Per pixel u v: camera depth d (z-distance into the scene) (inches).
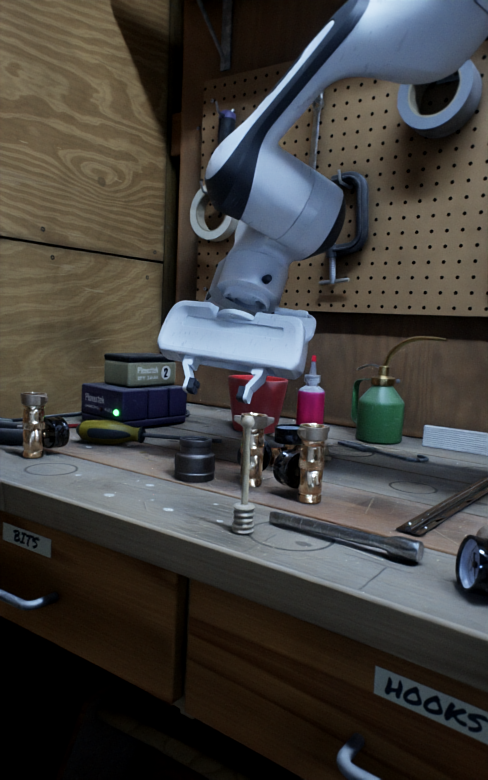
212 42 53.12
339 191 30.82
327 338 48.72
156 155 56.54
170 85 56.99
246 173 28.65
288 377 31.55
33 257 47.60
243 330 32.22
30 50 45.81
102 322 53.64
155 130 56.13
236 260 32.74
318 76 26.98
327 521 25.46
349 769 18.51
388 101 43.80
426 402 44.51
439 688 18.33
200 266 54.49
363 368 44.88
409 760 19.06
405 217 43.59
